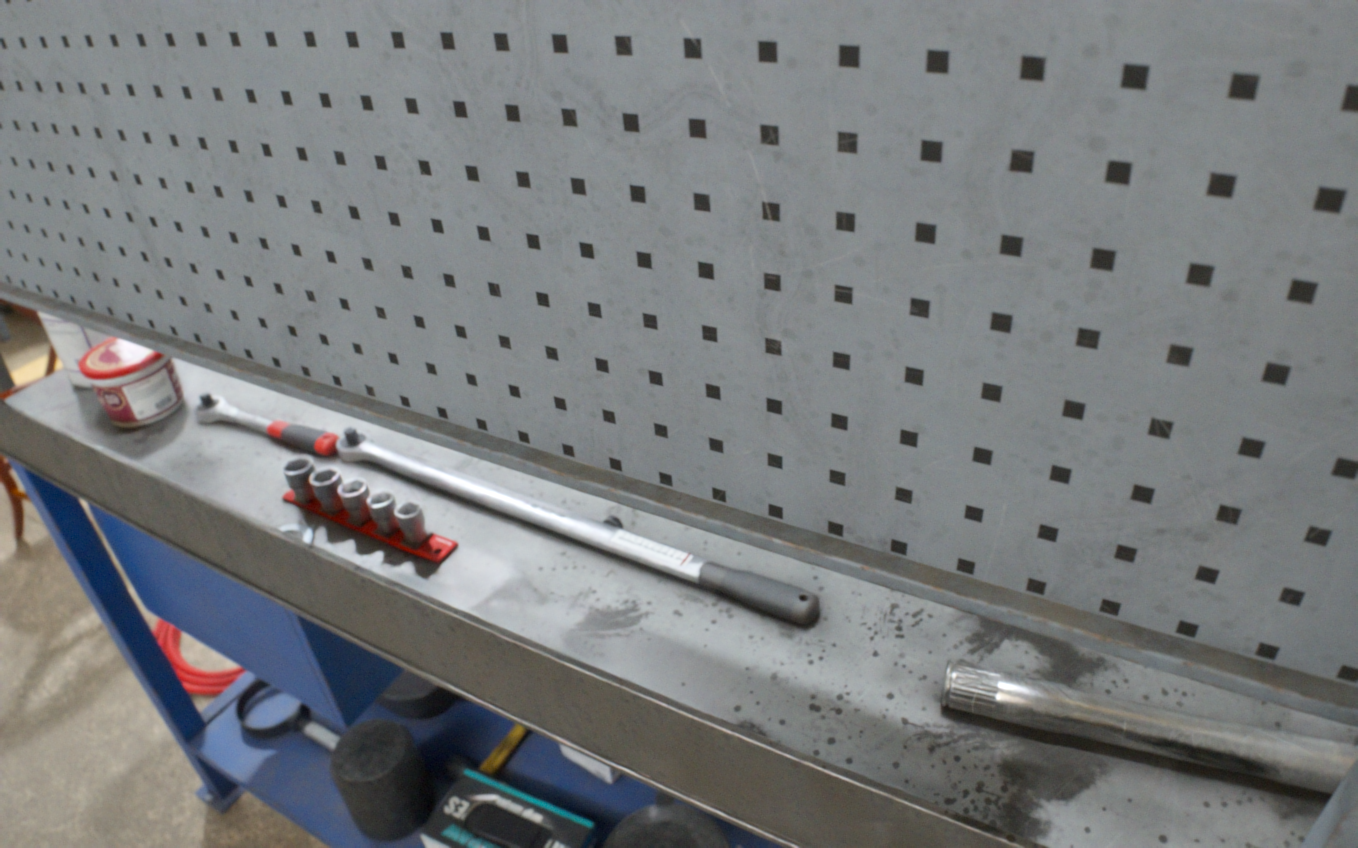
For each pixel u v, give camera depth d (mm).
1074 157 346
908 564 493
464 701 1601
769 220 430
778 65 388
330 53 518
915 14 348
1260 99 303
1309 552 377
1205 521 395
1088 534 430
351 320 644
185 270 730
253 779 1473
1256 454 368
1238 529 389
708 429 522
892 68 364
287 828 1592
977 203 375
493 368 590
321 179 580
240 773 1484
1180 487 394
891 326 427
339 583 766
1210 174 324
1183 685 699
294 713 1556
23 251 886
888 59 363
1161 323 361
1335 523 365
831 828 582
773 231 432
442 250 557
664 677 748
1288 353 341
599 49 428
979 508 455
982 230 380
